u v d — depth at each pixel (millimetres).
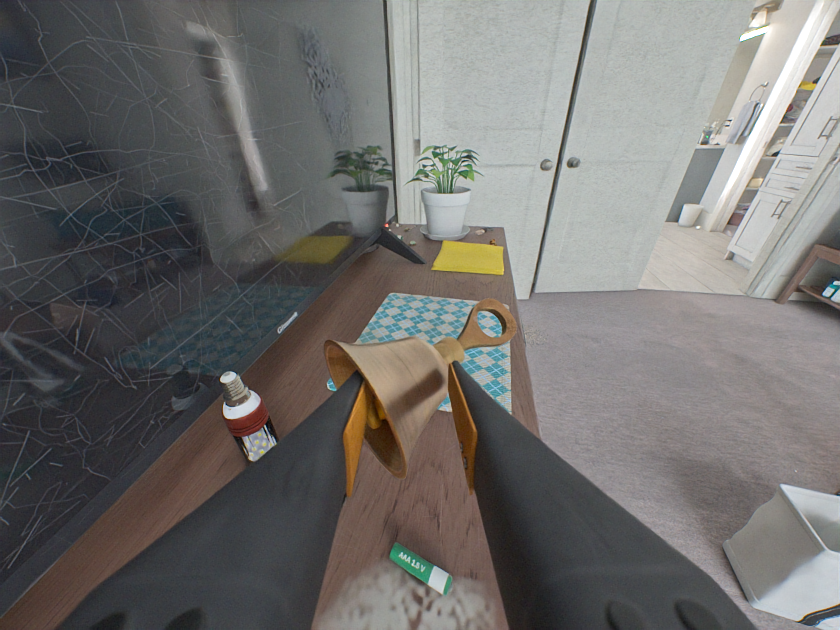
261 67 266
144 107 178
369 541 217
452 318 464
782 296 2125
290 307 340
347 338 430
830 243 1880
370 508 236
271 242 299
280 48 288
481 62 1543
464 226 865
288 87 304
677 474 1116
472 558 207
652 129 1762
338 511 70
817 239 1990
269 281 301
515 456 65
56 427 152
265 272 294
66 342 153
